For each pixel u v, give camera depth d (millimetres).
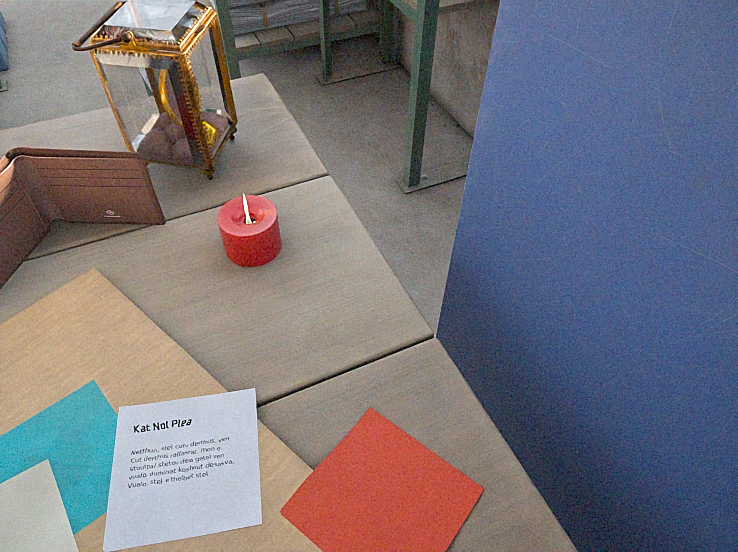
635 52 222
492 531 255
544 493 420
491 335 417
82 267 357
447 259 1528
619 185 252
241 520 252
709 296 226
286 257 365
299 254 367
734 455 240
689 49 200
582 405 335
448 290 463
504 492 267
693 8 194
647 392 279
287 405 295
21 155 343
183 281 351
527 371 384
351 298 343
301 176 420
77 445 273
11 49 2258
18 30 2365
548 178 297
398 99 2051
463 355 478
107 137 449
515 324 379
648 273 253
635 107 230
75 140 446
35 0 2558
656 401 275
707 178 210
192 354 315
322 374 308
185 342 321
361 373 309
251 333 325
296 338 323
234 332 326
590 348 310
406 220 1628
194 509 255
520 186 322
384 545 246
